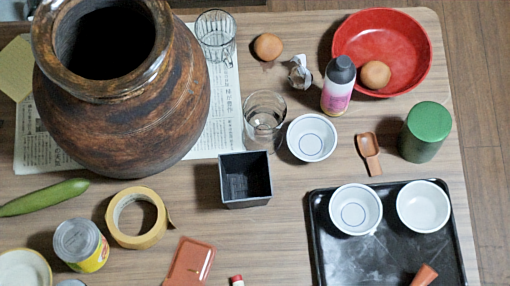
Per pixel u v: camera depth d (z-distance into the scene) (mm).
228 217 1563
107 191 1579
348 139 1622
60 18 1334
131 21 1582
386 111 1644
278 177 1592
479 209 2310
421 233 1549
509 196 2325
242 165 1562
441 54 1691
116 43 1642
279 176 1593
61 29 1359
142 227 1554
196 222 1558
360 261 1529
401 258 1532
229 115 1635
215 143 1614
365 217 1546
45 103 1396
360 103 1650
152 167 1486
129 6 1389
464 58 2478
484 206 2313
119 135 1374
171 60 1374
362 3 2543
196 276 1510
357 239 1544
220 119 1632
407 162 1606
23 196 1545
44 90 1389
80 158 1450
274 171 1596
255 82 1664
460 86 2445
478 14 2532
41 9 1308
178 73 1386
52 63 1280
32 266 1510
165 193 1578
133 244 1496
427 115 1502
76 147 1411
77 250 1437
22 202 1538
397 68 1663
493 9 2539
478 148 2375
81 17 1512
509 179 2342
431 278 1449
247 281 1520
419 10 1728
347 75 1472
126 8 1531
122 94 1323
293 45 1696
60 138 1419
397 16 1663
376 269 1524
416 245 1541
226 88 1656
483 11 2536
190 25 1707
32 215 1561
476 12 2535
